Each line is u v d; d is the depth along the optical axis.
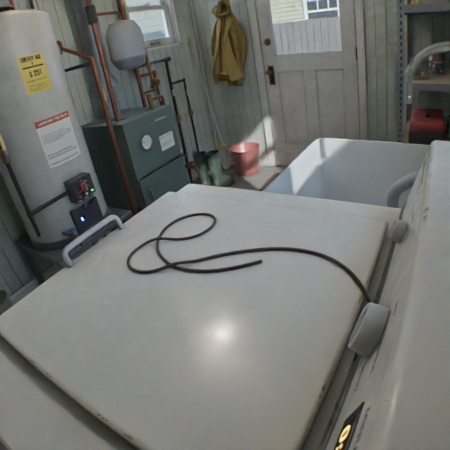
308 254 0.530
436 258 0.283
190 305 0.471
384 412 0.179
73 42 2.044
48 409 0.366
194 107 3.250
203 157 2.870
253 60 2.939
